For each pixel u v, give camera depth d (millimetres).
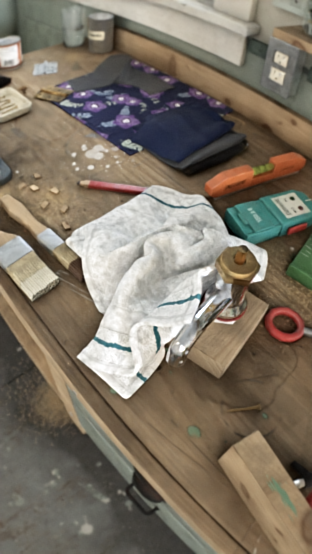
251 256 428
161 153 729
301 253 601
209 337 476
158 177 700
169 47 925
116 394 462
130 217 604
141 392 466
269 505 329
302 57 665
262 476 342
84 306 532
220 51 807
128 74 917
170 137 739
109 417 444
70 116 810
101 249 534
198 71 886
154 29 937
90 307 532
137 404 456
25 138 754
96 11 1062
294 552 312
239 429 444
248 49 759
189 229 535
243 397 469
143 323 438
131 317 472
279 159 696
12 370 1395
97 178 688
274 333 514
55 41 1317
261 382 482
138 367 457
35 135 762
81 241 565
